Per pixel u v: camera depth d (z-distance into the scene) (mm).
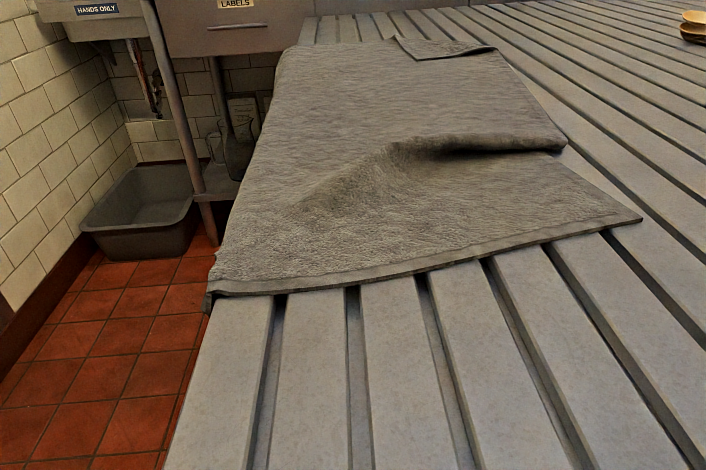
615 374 208
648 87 543
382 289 266
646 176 361
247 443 191
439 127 466
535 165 381
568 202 328
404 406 200
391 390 208
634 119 472
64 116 1649
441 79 611
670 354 215
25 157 1428
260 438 205
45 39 1575
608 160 389
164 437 1088
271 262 289
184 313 1449
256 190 372
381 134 459
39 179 1486
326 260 287
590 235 299
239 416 201
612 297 250
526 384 206
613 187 350
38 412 1167
